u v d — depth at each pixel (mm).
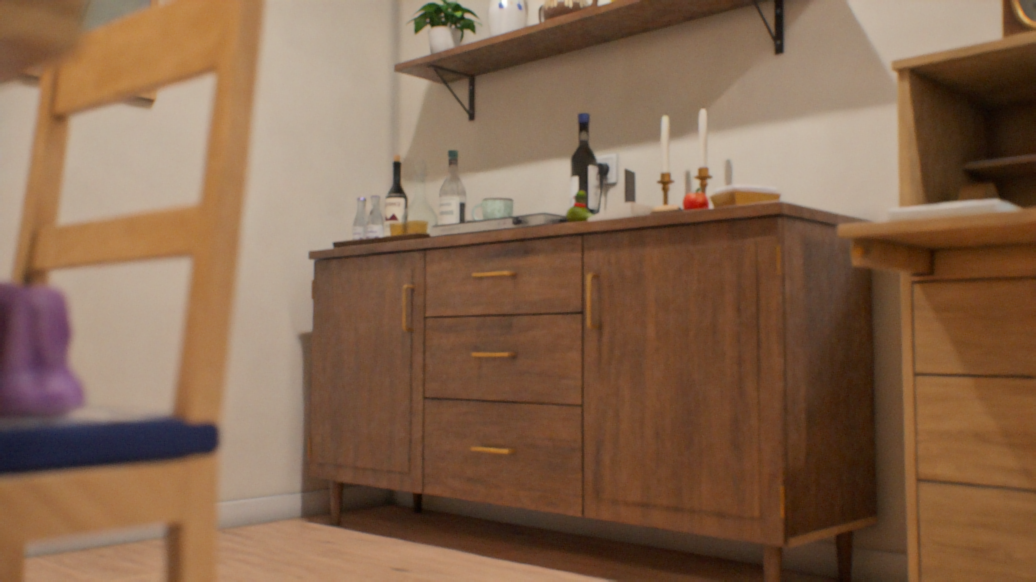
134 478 850
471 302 2689
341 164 3459
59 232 1126
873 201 2428
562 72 3115
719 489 2151
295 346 3293
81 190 2809
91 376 2807
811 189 2537
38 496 792
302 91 3355
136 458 849
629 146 2927
